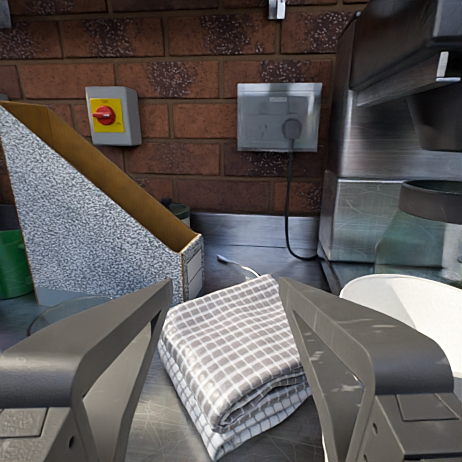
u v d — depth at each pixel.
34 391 0.062
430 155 0.445
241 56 0.615
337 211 0.487
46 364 0.065
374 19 0.319
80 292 0.440
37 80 0.670
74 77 0.660
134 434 0.267
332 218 0.496
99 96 0.602
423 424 0.060
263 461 0.246
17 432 0.058
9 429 0.058
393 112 0.434
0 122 0.383
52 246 0.425
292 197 0.684
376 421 0.066
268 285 0.387
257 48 0.602
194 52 0.618
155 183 0.713
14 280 0.475
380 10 0.302
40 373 0.063
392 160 0.454
